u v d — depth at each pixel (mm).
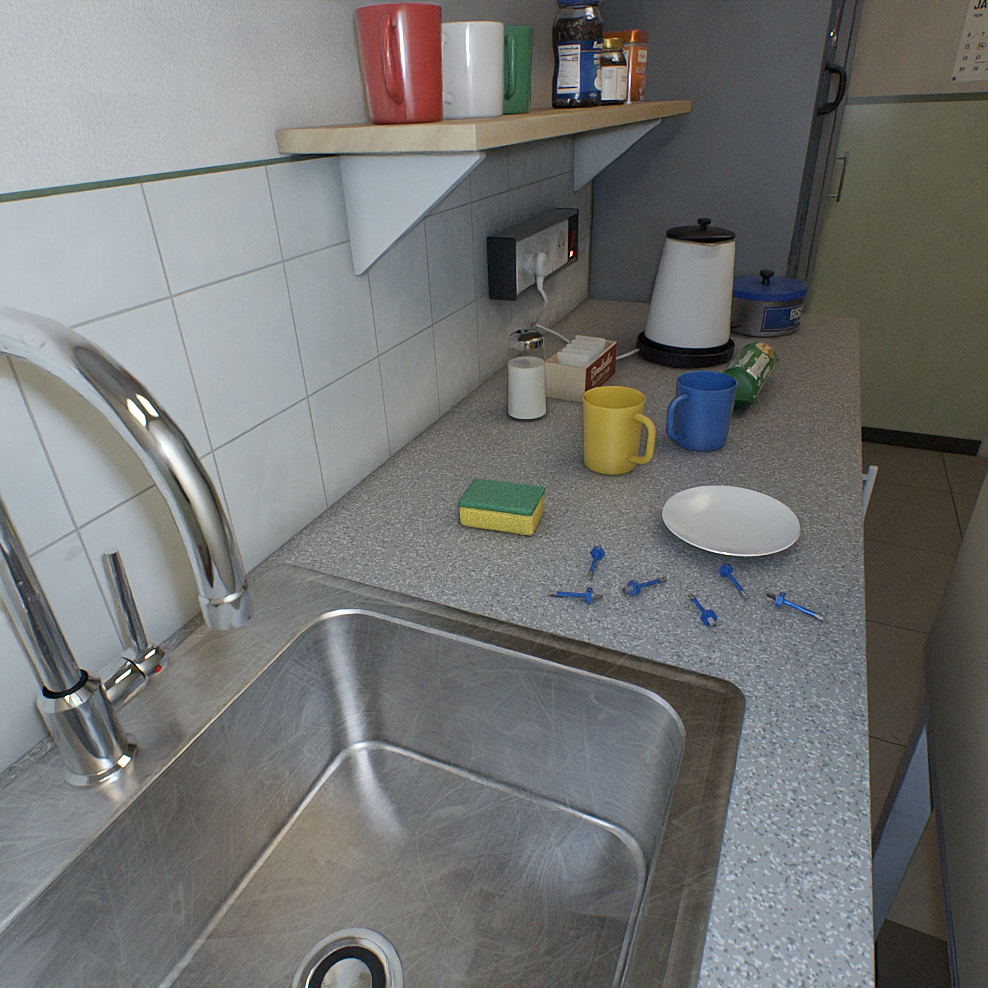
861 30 2359
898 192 2526
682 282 1202
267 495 757
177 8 564
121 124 537
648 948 404
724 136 1455
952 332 2661
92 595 579
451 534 803
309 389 791
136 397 310
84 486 555
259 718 623
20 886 452
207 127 610
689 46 1407
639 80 1286
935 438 2858
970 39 2257
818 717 549
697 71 1422
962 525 2396
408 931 583
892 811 910
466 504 796
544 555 759
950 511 2477
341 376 842
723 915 421
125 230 548
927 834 1419
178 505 320
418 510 853
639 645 629
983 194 2429
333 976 552
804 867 445
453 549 776
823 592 684
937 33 2284
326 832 665
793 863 447
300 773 687
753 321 1379
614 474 909
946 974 989
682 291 1207
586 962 557
